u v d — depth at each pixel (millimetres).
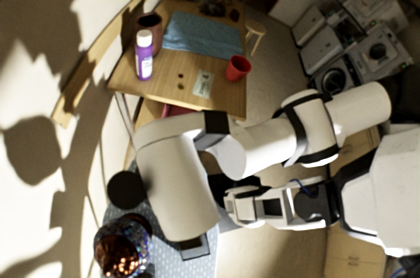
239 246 1306
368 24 1210
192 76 684
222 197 1220
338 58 1916
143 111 1167
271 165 1671
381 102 218
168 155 149
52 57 212
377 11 1050
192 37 747
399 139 202
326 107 268
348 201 310
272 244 1414
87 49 339
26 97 171
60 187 340
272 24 2771
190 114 174
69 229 379
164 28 722
